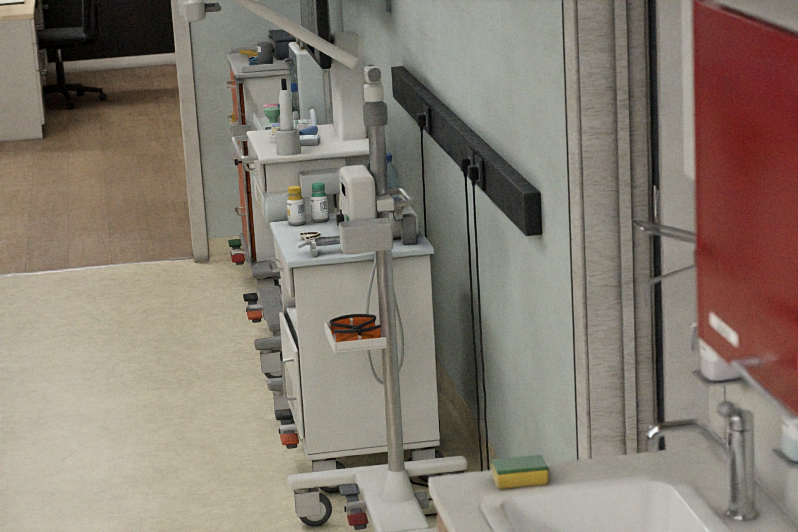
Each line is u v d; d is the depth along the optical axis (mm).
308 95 6936
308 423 5705
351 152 6218
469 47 5573
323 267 5593
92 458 6204
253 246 7864
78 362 7195
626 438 4555
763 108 2140
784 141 2084
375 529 5152
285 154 6197
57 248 8886
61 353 7316
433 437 5781
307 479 5508
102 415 6602
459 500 3324
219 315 7689
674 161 4350
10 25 11293
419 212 6770
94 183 10193
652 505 3350
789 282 2111
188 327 7553
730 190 2281
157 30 13856
